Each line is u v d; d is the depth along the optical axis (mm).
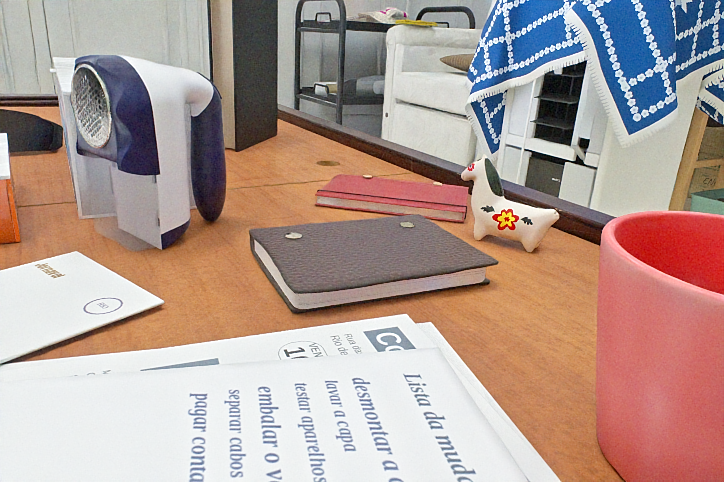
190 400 243
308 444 222
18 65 1931
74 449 211
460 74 1954
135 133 382
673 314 178
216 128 457
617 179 1283
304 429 230
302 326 326
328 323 332
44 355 284
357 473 209
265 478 204
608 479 224
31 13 1902
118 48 2068
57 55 1979
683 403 186
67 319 309
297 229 429
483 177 471
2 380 249
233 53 727
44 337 290
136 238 444
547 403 270
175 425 227
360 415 240
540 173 1614
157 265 397
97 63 369
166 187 412
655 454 203
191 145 462
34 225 459
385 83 2076
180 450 214
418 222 462
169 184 413
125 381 253
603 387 224
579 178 1308
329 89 2266
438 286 380
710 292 169
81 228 458
